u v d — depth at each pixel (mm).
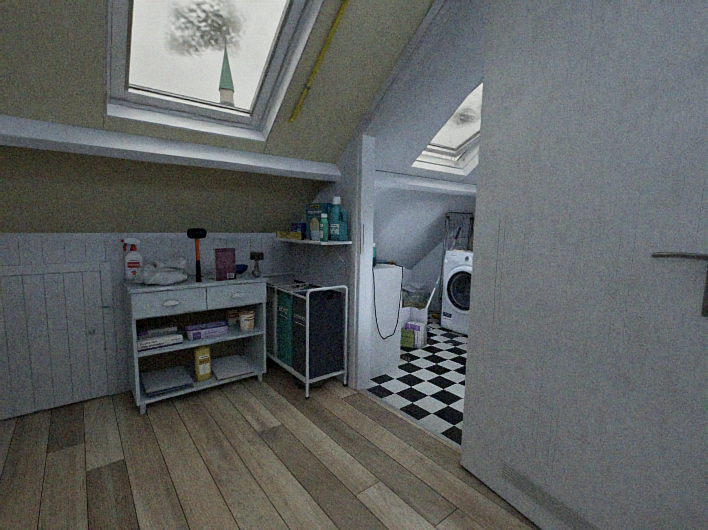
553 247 1210
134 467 1589
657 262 960
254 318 2424
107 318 2177
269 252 2816
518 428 1361
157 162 1851
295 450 1728
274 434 1855
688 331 909
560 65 1164
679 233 917
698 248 886
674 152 919
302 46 1635
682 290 916
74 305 2070
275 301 2574
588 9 1083
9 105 1377
